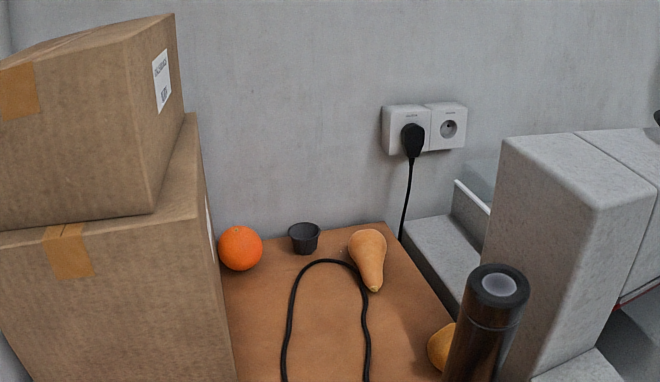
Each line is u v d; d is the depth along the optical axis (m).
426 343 0.608
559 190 0.412
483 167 0.930
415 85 0.794
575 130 0.958
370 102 0.789
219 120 0.732
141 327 0.436
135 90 0.350
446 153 0.886
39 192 0.357
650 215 0.406
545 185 0.434
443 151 0.882
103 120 0.341
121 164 0.365
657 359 0.481
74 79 0.317
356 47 0.731
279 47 0.697
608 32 0.842
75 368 0.439
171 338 0.455
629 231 0.398
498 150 0.919
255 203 0.828
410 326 0.640
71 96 0.323
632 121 1.008
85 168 0.358
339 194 0.867
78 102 0.327
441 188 0.926
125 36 0.323
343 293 0.713
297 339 0.624
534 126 0.915
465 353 0.396
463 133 0.821
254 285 0.733
